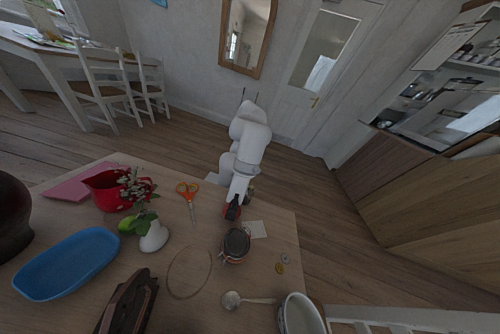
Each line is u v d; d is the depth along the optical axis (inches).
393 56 71.39
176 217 16.18
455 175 46.80
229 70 90.24
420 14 63.87
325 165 102.98
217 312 11.53
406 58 73.03
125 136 68.31
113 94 62.31
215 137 92.33
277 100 94.24
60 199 14.86
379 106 79.83
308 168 92.51
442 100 59.24
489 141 44.94
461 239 45.20
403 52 70.28
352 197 76.23
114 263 12.25
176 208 17.01
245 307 12.14
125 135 68.92
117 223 14.45
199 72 95.12
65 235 13.03
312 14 70.25
